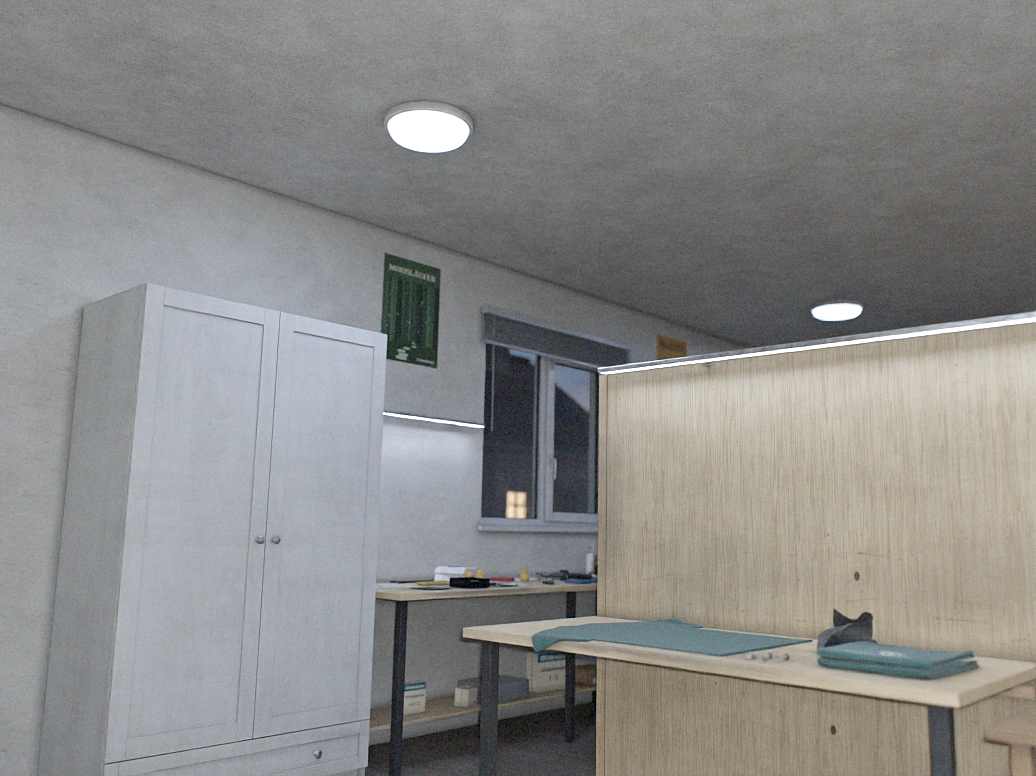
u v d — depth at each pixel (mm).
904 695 1955
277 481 3714
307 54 3174
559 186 4344
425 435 5106
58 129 3772
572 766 4311
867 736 2674
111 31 3054
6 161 3612
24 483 3555
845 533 2796
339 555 3914
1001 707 2444
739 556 3032
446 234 5097
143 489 3303
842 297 6252
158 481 3355
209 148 3995
